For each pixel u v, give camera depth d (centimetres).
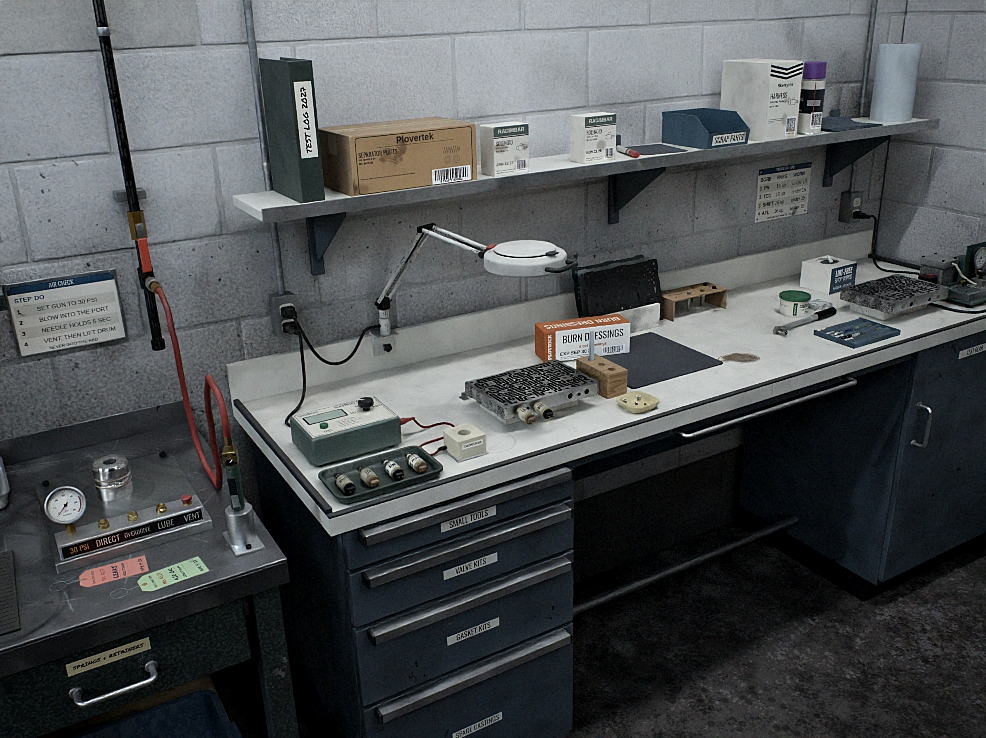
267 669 168.3
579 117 224.9
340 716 205.7
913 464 268.1
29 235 187.2
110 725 200.0
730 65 258.1
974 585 295.7
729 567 308.9
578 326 237.9
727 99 261.9
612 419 205.4
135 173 193.9
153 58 188.8
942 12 289.1
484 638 200.2
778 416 302.6
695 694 253.0
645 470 303.5
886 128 273.9
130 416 207.7
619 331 239.9
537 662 211.4
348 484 175.1
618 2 242.1
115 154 191.0
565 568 202.2
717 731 240.1
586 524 297.1
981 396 275.9
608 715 246.5
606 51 244.9
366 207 195.9
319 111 210.0
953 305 273.0
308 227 215.6
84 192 190.0
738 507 335.3
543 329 236.5
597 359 223.1
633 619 284.5
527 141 215.8
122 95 187.9
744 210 289.7
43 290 191.3
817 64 256.4
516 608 202.4
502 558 195.6
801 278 293.4
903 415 260.7
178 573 157.1
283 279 215.0
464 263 242.7
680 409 208.2
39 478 191.1
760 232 296.6
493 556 194.0
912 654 265.8
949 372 262.7
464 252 241.6
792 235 304.9
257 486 231.7
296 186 191.3
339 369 230.7
